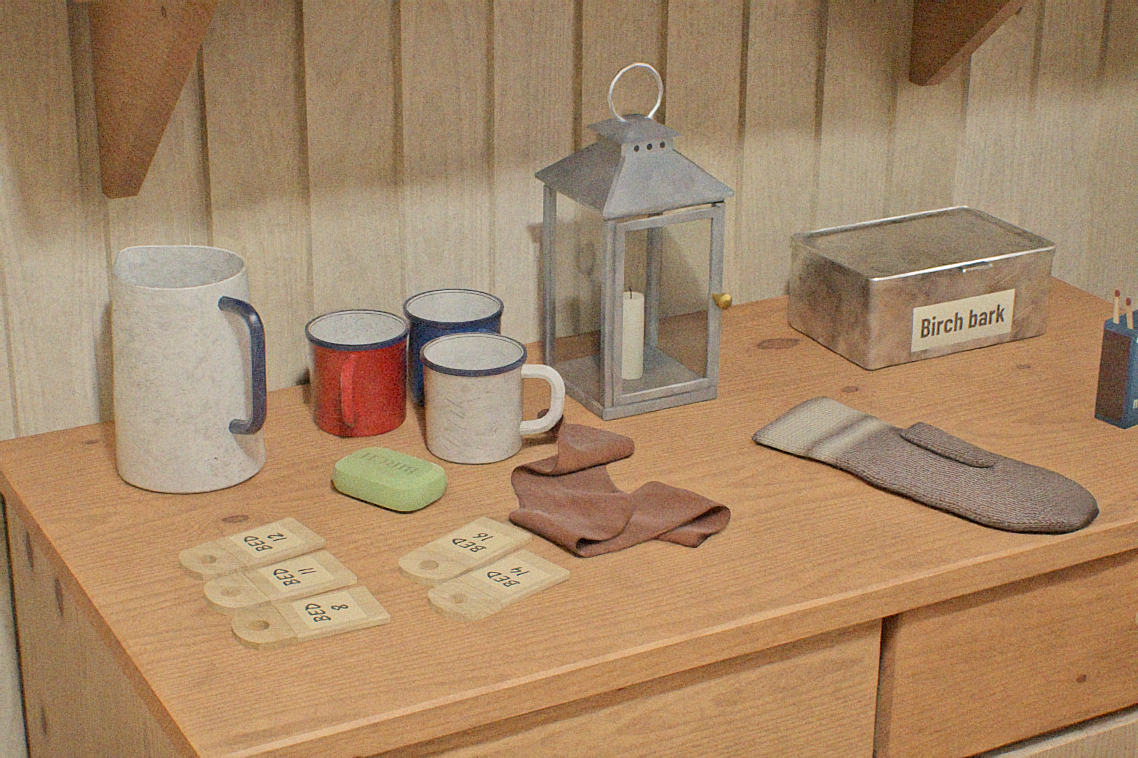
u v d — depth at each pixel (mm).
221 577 1482
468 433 1659
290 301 1797
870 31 1991
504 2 1799
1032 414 1776
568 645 1411
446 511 1596
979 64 2066
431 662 1389
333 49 1740
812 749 1533
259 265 1773
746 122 1958
